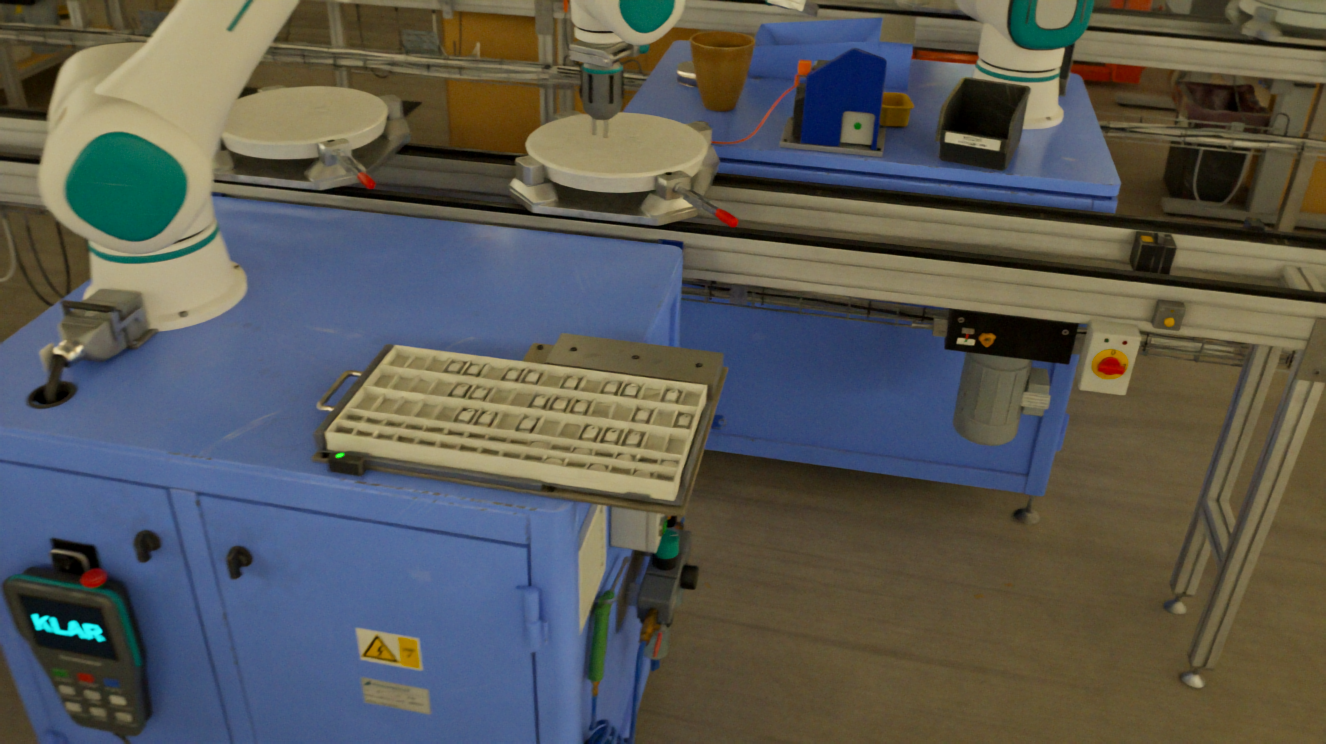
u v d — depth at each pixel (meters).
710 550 2.691
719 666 2.377
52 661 1.634
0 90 5.463
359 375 1.565
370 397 1.526
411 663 1.555
